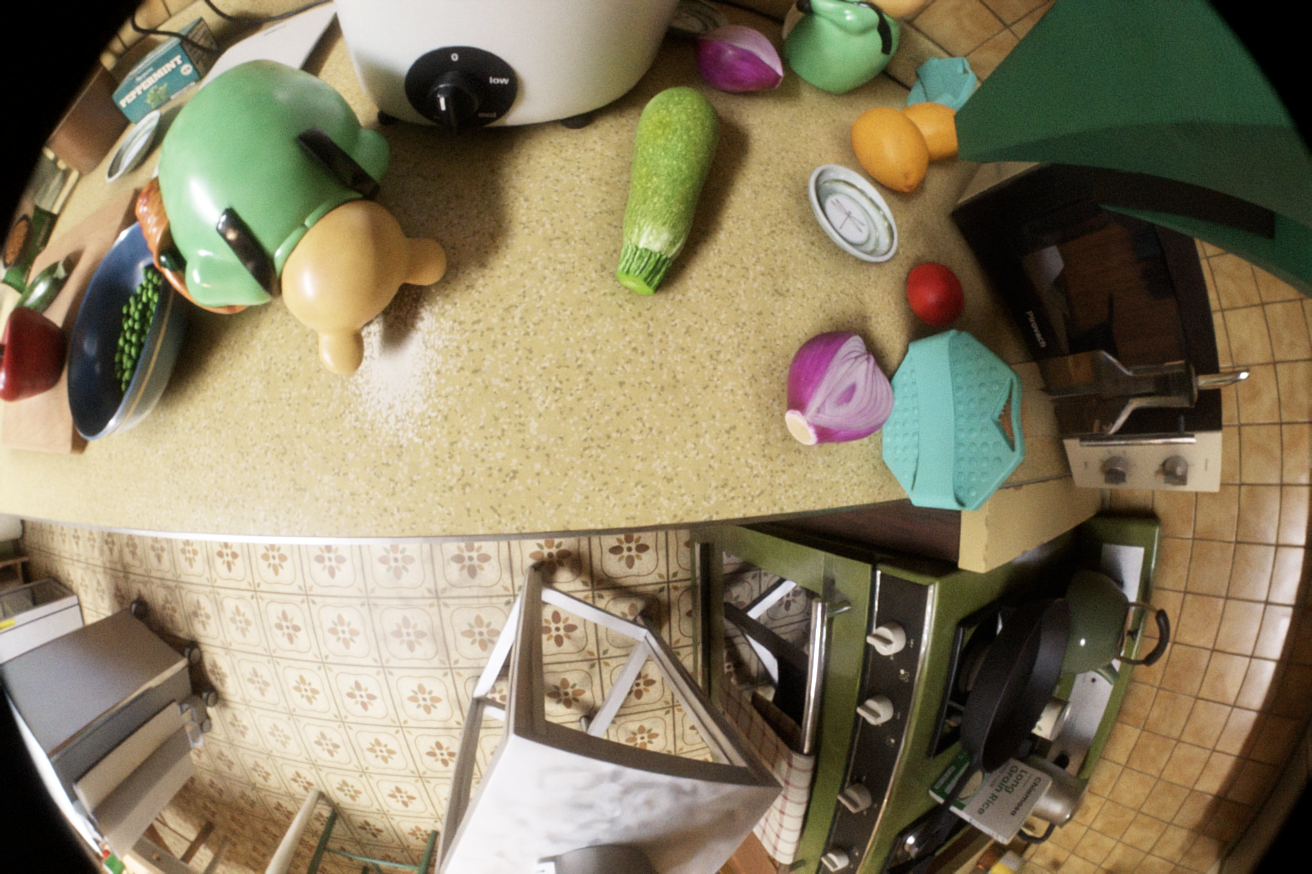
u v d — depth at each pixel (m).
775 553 0.700
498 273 0.205
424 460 0.194
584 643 1.107
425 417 0.194
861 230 0.284
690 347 0.243
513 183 0.205
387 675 0.906
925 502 0.239
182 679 0.495
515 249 0.208
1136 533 0.421
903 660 0.411
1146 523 0.402
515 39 0.117
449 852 0.325
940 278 0.263
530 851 0.327
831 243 0.282
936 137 0.276
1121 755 0.348
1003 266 0.327
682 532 1.204
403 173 0.180
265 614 0.765
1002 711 0.387
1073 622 0.415
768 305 0.261
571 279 0.219
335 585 0.867
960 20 0.207
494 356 0.206
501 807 0.322
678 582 1.200
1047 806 0.355
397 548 0.939
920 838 0.260
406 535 0.190
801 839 0.544
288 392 0.163
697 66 0.227
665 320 0.238
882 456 0.293
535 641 0.597
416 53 0.107
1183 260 0.130
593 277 0.223
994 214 0.290
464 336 0.200
